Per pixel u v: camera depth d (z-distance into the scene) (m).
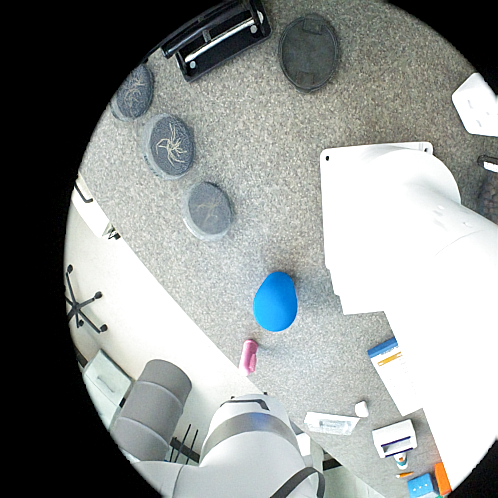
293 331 0.343
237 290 0.309
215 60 0.186
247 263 0.290
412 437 0.444
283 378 0.393
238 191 0.249
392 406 0.438
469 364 0.057
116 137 0.217
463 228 0.091
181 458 2.314
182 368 1.762
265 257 0.286
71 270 1.312
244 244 0.278
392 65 0.193
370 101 0.209
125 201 0.251
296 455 0.127
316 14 0.174
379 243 0.138
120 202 0.251
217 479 0.091
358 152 0.218
